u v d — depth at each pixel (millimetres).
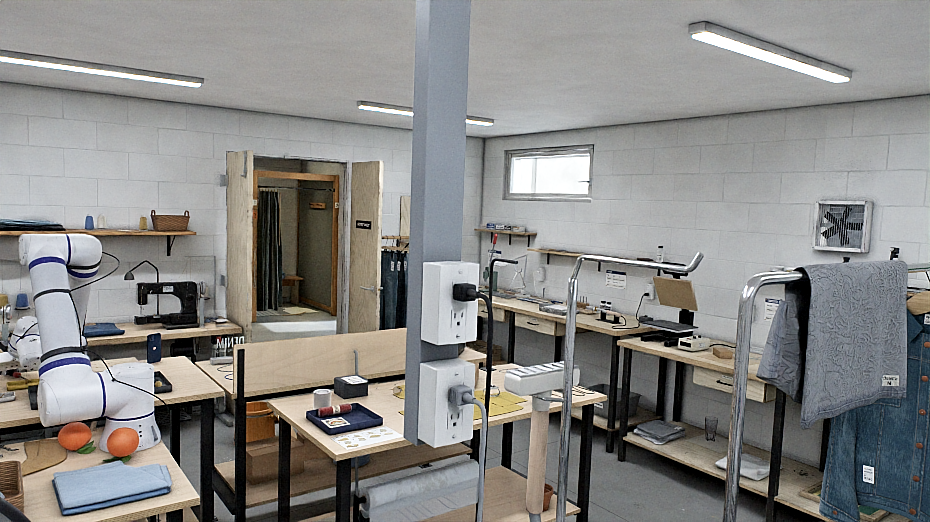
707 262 4616
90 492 1888
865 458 1966
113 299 4757
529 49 2843
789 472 3926
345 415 2624
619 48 2765
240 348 2865
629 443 4810
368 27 2582
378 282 5385
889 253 3678
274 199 8833
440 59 920
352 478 3331
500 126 5644
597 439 4868
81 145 4547
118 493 1888
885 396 1596
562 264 5793
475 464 2740
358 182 5602
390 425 2535
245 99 4631
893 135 3649
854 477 1985
